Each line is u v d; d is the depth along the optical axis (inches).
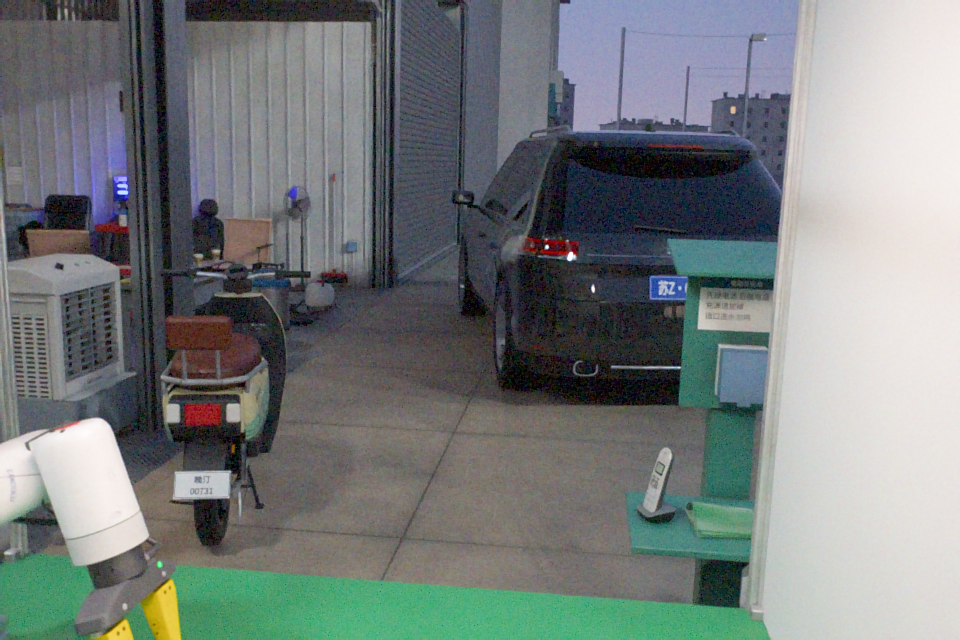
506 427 208.08
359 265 422.03
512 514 156.92
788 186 50.61
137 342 195.67
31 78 426.37
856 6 41.76
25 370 172.55
